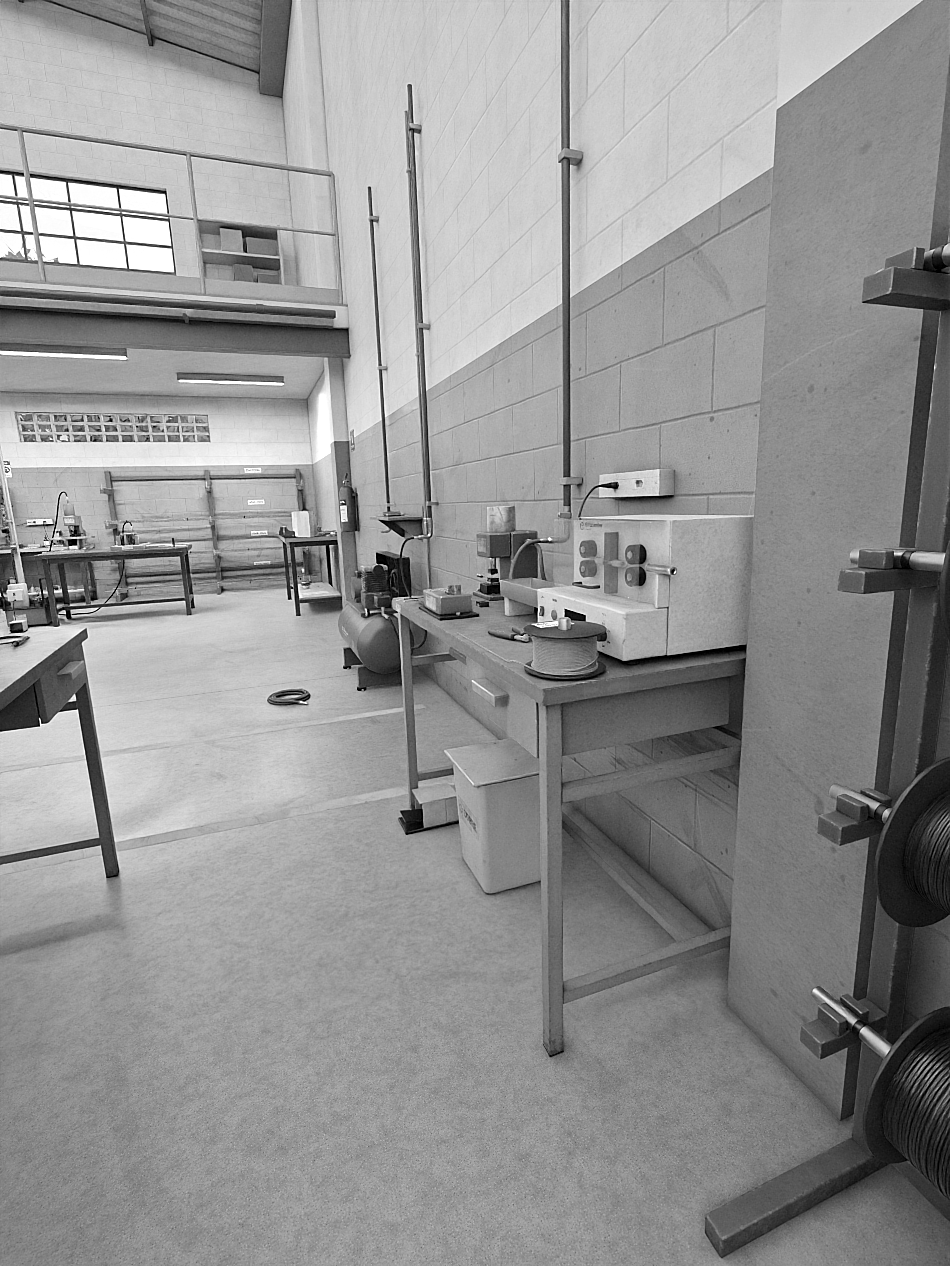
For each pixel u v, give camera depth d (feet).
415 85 10.915
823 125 3.320
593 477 6.723
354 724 11.212
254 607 25.008
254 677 14.581
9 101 25.019
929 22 2.795
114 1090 4.250
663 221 5.278
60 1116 4.079
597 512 6.718
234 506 30.597
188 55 26.820
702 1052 4.385
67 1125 4.017
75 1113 4.096
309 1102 4.116
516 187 7.728
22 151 15.510
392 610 13.259
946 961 3.635
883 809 2.942
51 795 8.778
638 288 5.681
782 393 3.737
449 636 5.476
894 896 2.656
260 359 22.457
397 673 13.459
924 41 2.822
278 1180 3.645
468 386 9.958
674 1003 4.815
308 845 7.248
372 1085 4.221
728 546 4.279
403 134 11.848
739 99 4.410
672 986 4.983
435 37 9.791
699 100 4.763
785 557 3.837
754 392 4.546
